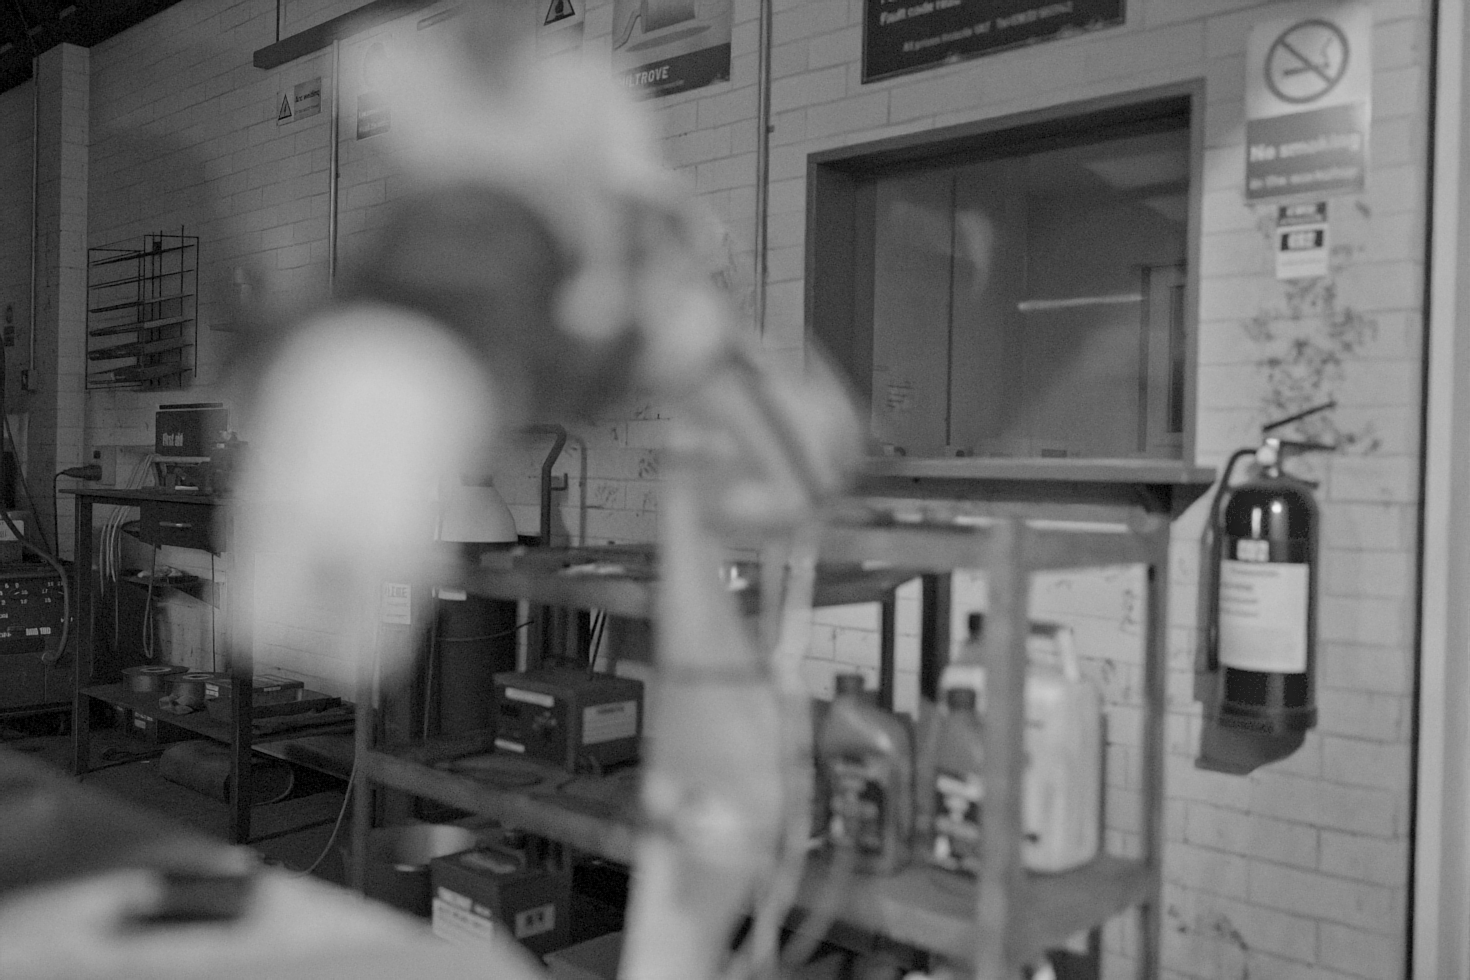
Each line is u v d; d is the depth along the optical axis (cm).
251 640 344.6
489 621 319.7
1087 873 162.7
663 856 83.7
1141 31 235.3
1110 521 238.8
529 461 354.8
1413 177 204.4
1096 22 240.9
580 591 187.9
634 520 326.1
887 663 205.1
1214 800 225.3
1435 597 201.9
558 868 234.5
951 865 153.3
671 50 317.8
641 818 202.4
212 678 408.9
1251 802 221.0
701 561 86.5
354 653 32.2
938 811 155.2
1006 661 140.4
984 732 142.2
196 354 491.0
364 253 42.8
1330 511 212.5
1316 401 214.2
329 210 427.0
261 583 31.3
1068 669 164.6
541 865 236.5
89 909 74.5
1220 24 225.5
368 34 411.6
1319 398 213.8
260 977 64.8
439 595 320.9
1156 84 233.3
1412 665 208.4
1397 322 205.8
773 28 295.6
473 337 38.1
